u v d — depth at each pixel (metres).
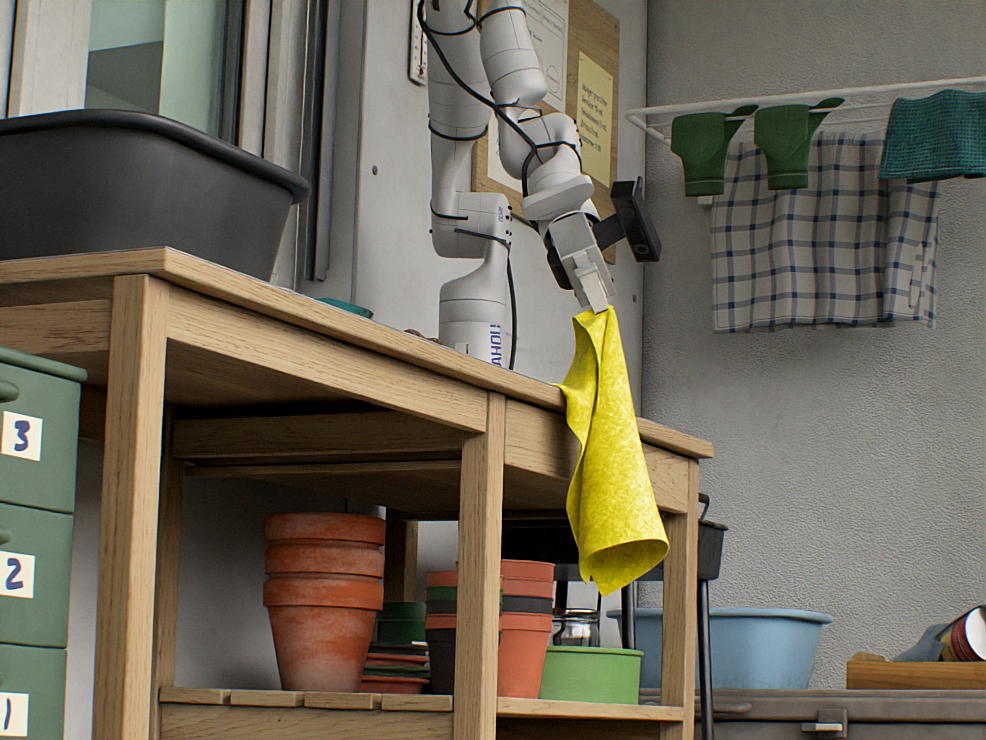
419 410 2.327
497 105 2.839
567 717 2.827
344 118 3.256
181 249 2.065
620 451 2.584
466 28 2.953
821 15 4.108
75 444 1.859
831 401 3.983
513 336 3.190
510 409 2.511
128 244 2.007
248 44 3.208
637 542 2.636
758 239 3.893
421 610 2.995
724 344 4.091
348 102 3.257
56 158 2.008
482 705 2.416
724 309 3.903
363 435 2.544
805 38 4.115
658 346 4.149
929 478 3.880
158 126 1.997
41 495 1.814
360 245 3.221
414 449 2.513
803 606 3.944
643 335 4.166
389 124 3.316
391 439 2.527
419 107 3.404
